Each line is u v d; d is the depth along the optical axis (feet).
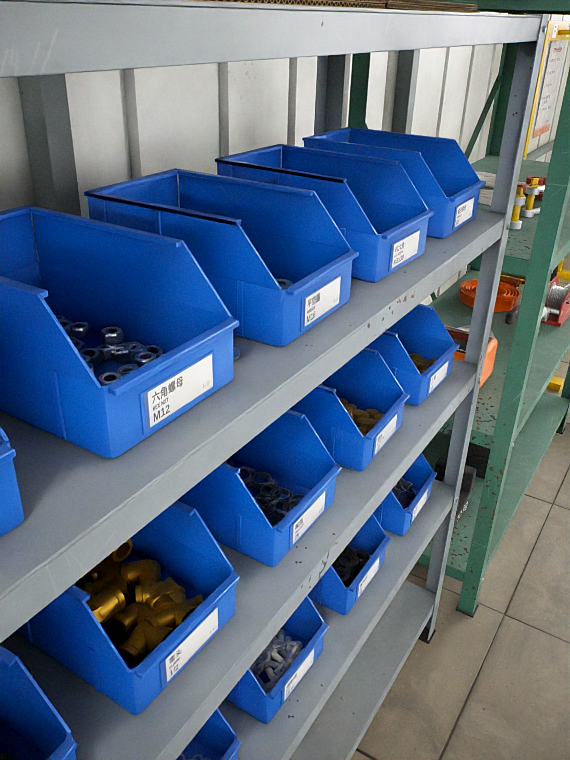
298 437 2.877
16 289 1.501
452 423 4.745
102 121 3.085
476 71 7.160
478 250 3.318
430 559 4.907
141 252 1.930
